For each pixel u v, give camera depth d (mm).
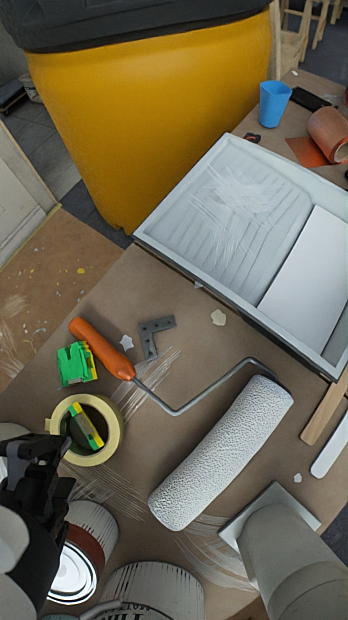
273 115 444
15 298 1454
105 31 434
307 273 340
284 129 472
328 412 270
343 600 63
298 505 230
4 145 1126
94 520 265
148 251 451
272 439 286
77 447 339
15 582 71
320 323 309
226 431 265
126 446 336
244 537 222
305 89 508
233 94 595
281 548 155
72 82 602
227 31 435
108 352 362
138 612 156
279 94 389
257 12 429
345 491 219
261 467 275
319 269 336
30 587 74
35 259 1519
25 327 1365
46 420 362
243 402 278
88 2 374
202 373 349
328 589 81
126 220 1248
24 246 1584
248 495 264
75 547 201
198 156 792
